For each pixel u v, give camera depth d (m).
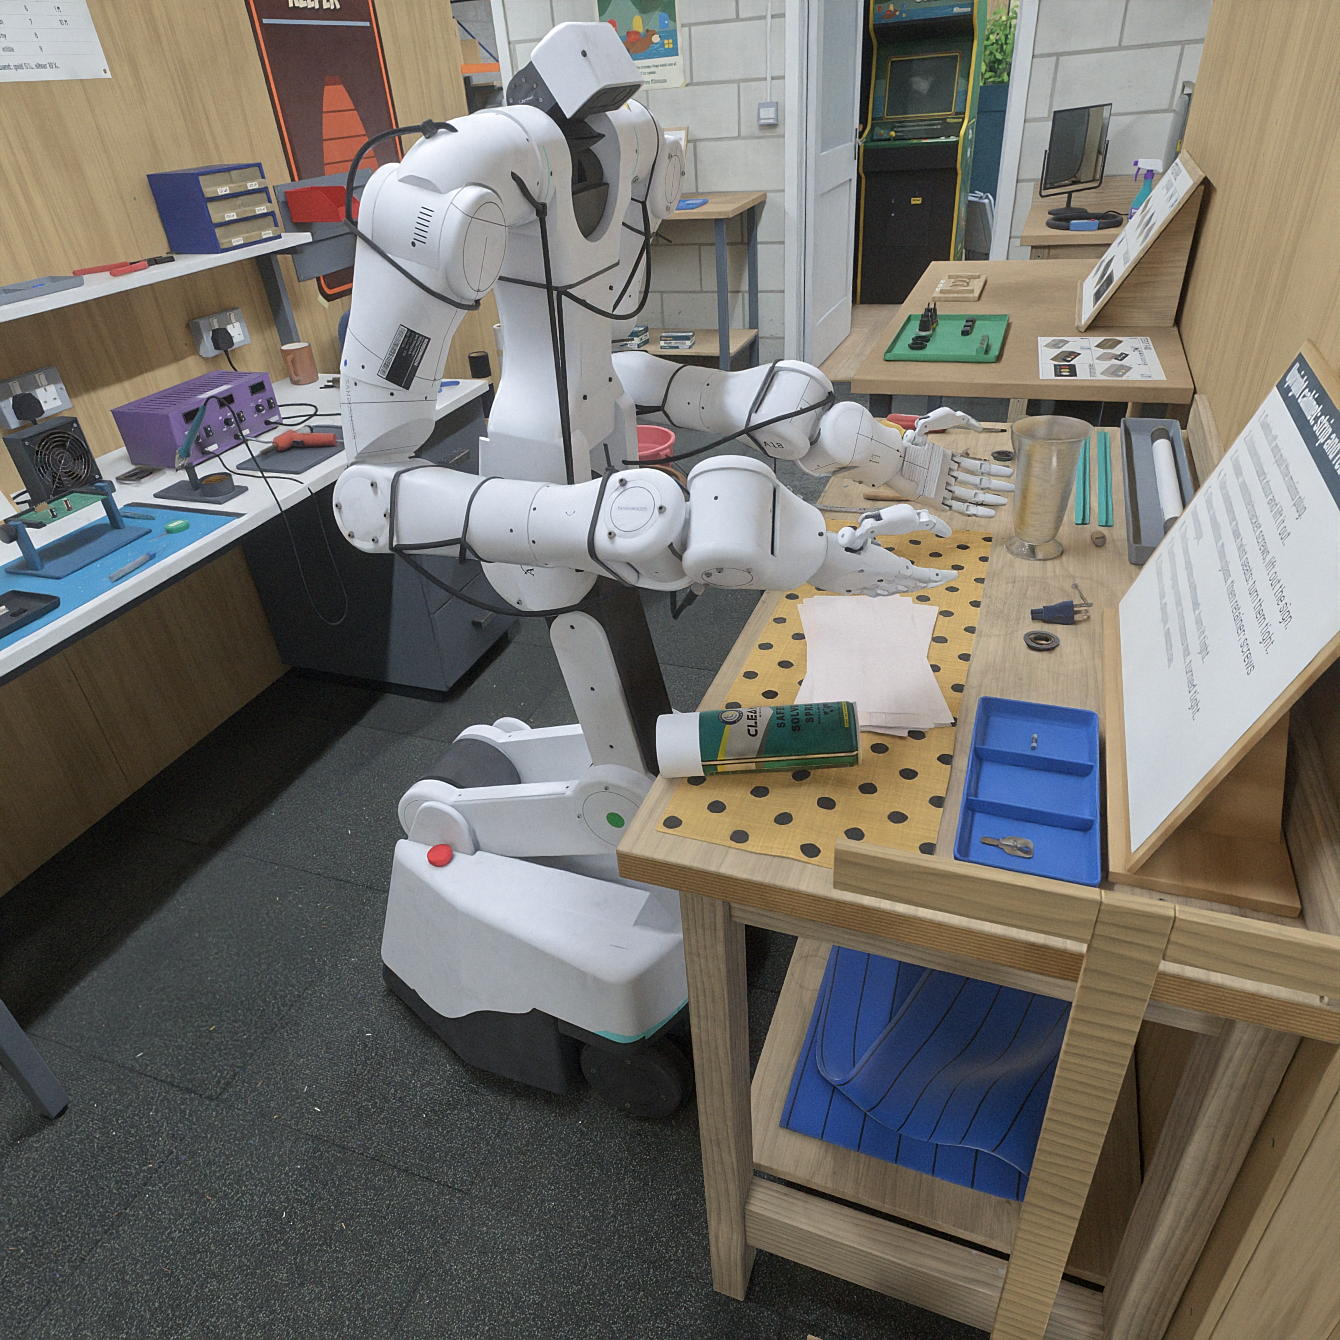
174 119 2.199
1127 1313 0.984
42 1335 1.325
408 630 2.473
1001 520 1.329
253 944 1.899
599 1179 1.446
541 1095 1.571
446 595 2.450
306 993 1.786
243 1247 1.402
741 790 0.875
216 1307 1.336
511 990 1.445
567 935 1.368
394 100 2.889
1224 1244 0.845
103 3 2.011
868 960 1.448
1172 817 0.704
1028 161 4.044
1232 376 1.355
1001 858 0.775
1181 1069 1.074
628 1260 1.346
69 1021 1.773
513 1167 1.472
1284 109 1.290
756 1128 1.258
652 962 1.333
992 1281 1.102
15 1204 1.485
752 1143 1.241
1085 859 0.767
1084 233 3.478
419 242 0.815
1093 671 0.999
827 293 5.083
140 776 2.353
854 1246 1.145
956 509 1.242
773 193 4.465
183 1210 1.455
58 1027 1.764
